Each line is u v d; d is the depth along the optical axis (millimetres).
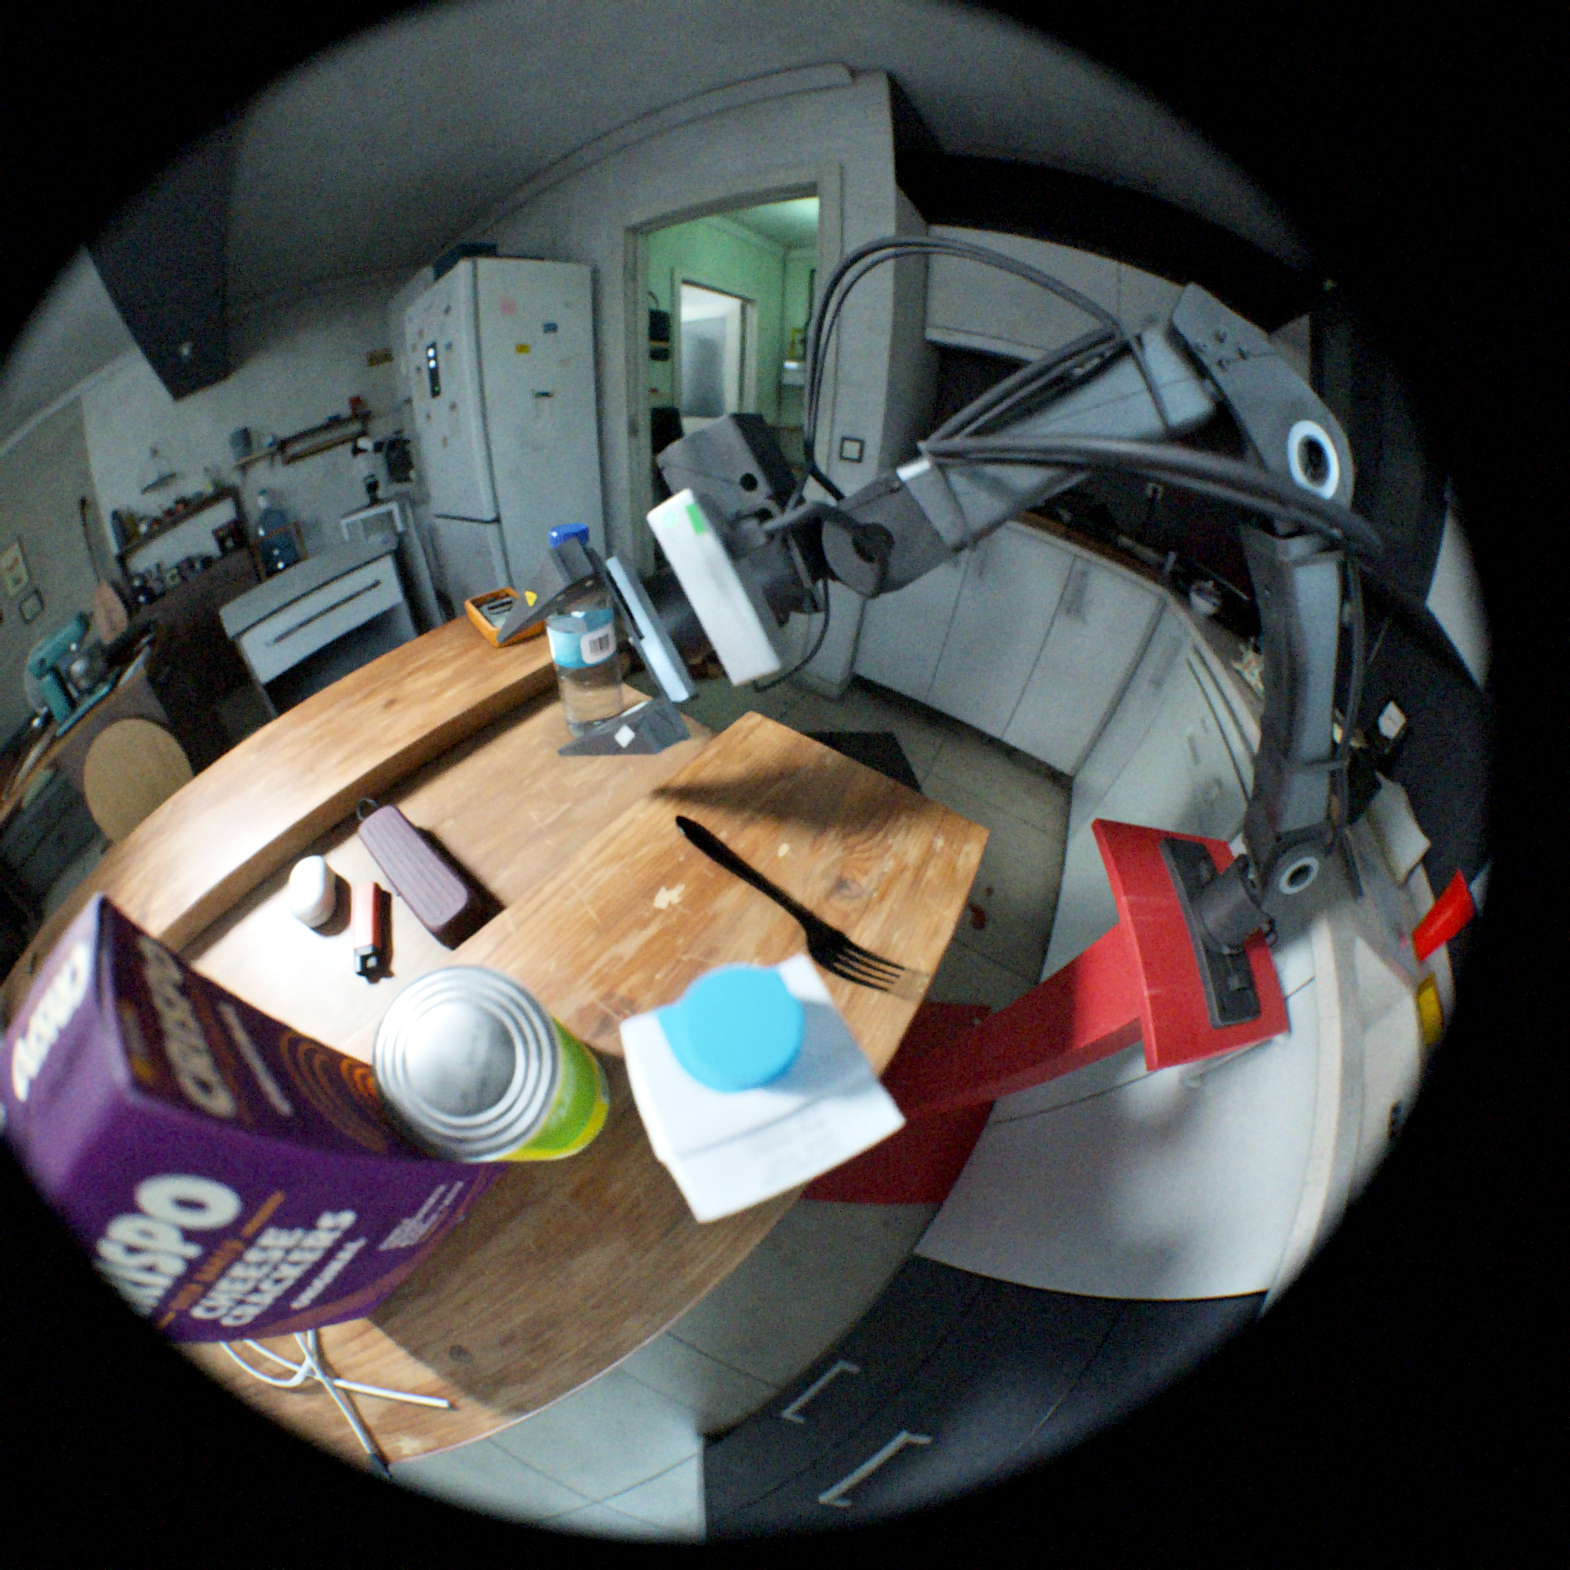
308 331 1406
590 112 489
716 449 232
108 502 827
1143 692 947
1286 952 172
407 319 1195
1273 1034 111
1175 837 283
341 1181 59
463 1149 98
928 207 707
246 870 278
